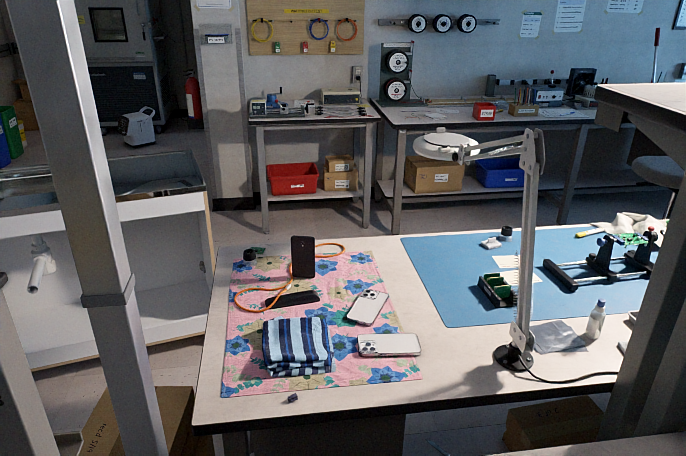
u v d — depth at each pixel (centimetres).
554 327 130.0
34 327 236.2
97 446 133.3
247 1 331.0
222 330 127.7
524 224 109.4
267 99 342.2
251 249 156.2
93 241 69.7
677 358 93.9
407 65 340.8
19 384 37.8
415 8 349.5
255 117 314.5
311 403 106.2
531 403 214.4
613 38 379.0
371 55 359.4
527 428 160.0
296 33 344.0
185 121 616.8
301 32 344.2
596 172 411.3
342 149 387.6
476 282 148.4
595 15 369.4
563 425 161.1
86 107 63.4
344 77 363.5
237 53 337.5
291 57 352.2
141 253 255.7
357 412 105.3
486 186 377.6
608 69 389.4
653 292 99.0
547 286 146.9
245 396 107.8
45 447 41.3
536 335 127.1
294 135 377.3
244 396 107.8
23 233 187.9
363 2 341.3
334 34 347.8
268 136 374.8
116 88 537.4
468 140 154.4
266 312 134.4
